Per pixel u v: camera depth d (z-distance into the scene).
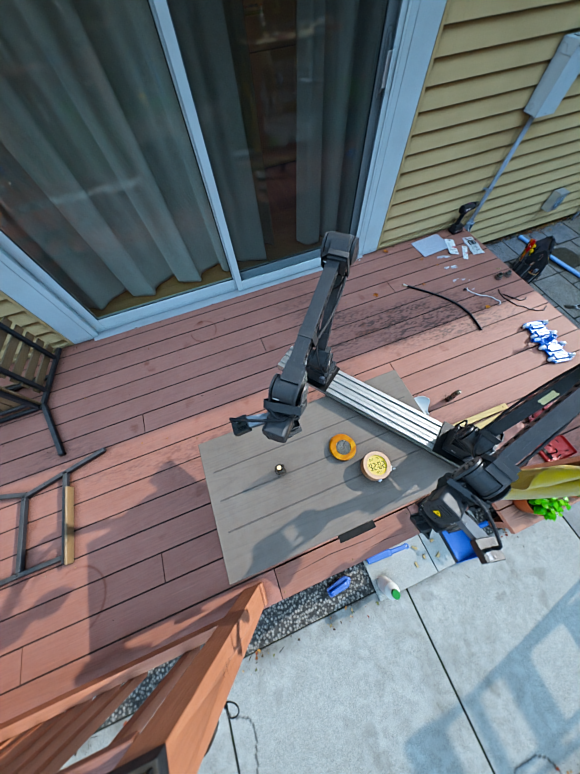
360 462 0.970
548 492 1.014
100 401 1.748
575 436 1.526
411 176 1.852
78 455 1.590
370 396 1.043
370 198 1.860
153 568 1.317
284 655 1.457
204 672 0.575
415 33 1.225
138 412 1.702
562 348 1.758
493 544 0.506
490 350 1.808
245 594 1.154
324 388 1.060
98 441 1.625
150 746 0.405
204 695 0.529
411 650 1.446
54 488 1.511
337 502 0.913
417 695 1.368
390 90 1.381
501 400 1.643
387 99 1.410
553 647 1.430
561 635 1.450
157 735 0.425
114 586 1.290
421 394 1.682
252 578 1.284
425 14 1.185
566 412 0.501
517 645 1.439
